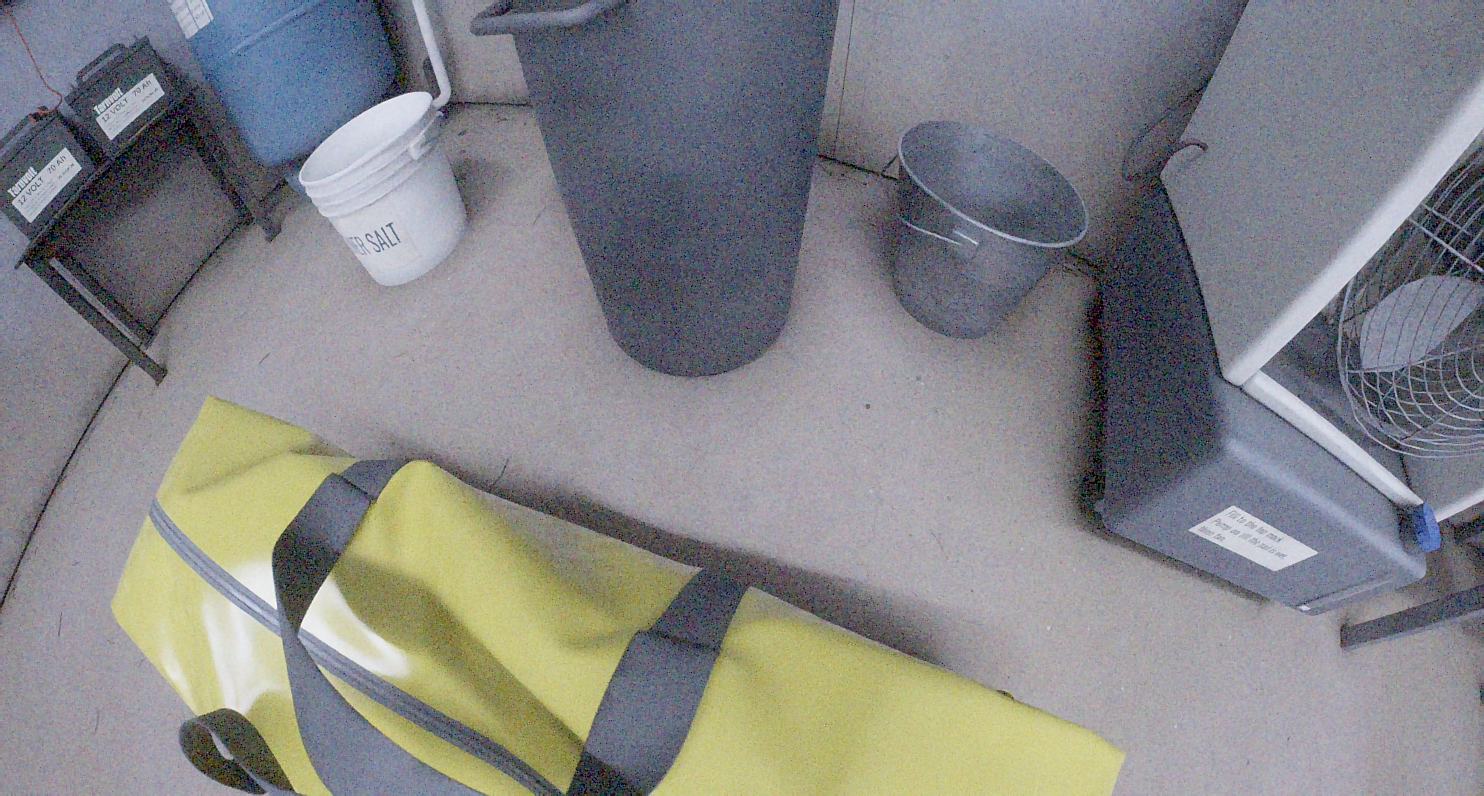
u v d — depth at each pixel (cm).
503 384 63.5
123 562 39.6
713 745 16.9
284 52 58.7
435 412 61.0
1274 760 29.7
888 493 56.3
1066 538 52.5
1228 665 39.9
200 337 70.2
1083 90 54.8
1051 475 57.1
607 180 37.6
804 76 33.5
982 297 58.1
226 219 89.0
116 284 56.6
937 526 54.1
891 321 69.7
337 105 79.2
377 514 25.6
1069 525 53.4
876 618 48.8
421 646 22.9
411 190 62.9
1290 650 38.3
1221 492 29.8
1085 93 55.0
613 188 38.2
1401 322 15.6
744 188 39.7
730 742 17.0
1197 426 31.3
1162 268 43.9
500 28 22.4
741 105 32.4
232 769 12.2
